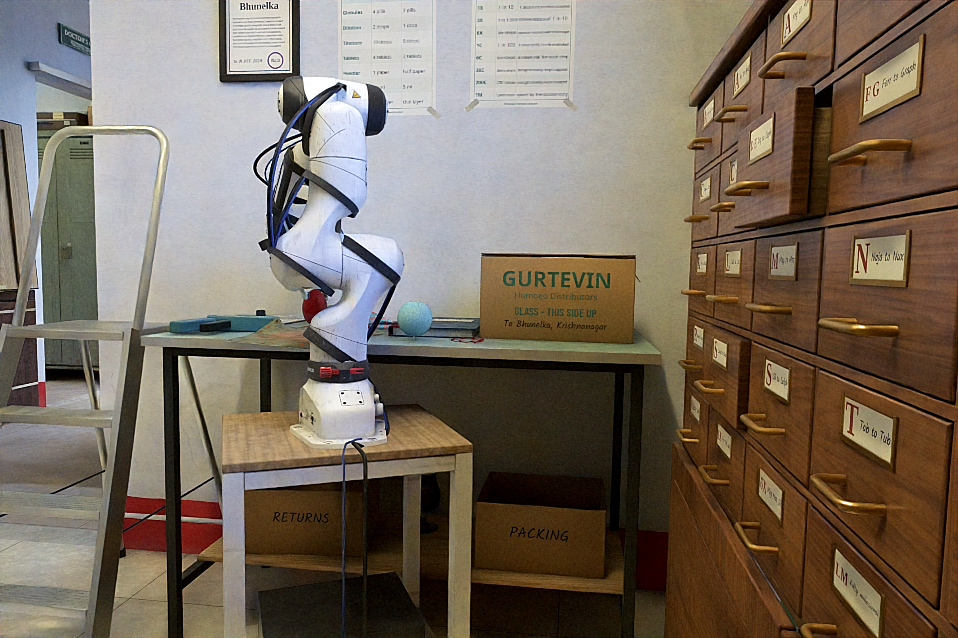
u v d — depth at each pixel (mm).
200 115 2086
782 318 750
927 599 436
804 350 688
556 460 2022
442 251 2019
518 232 1985
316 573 2085
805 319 677
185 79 2084
